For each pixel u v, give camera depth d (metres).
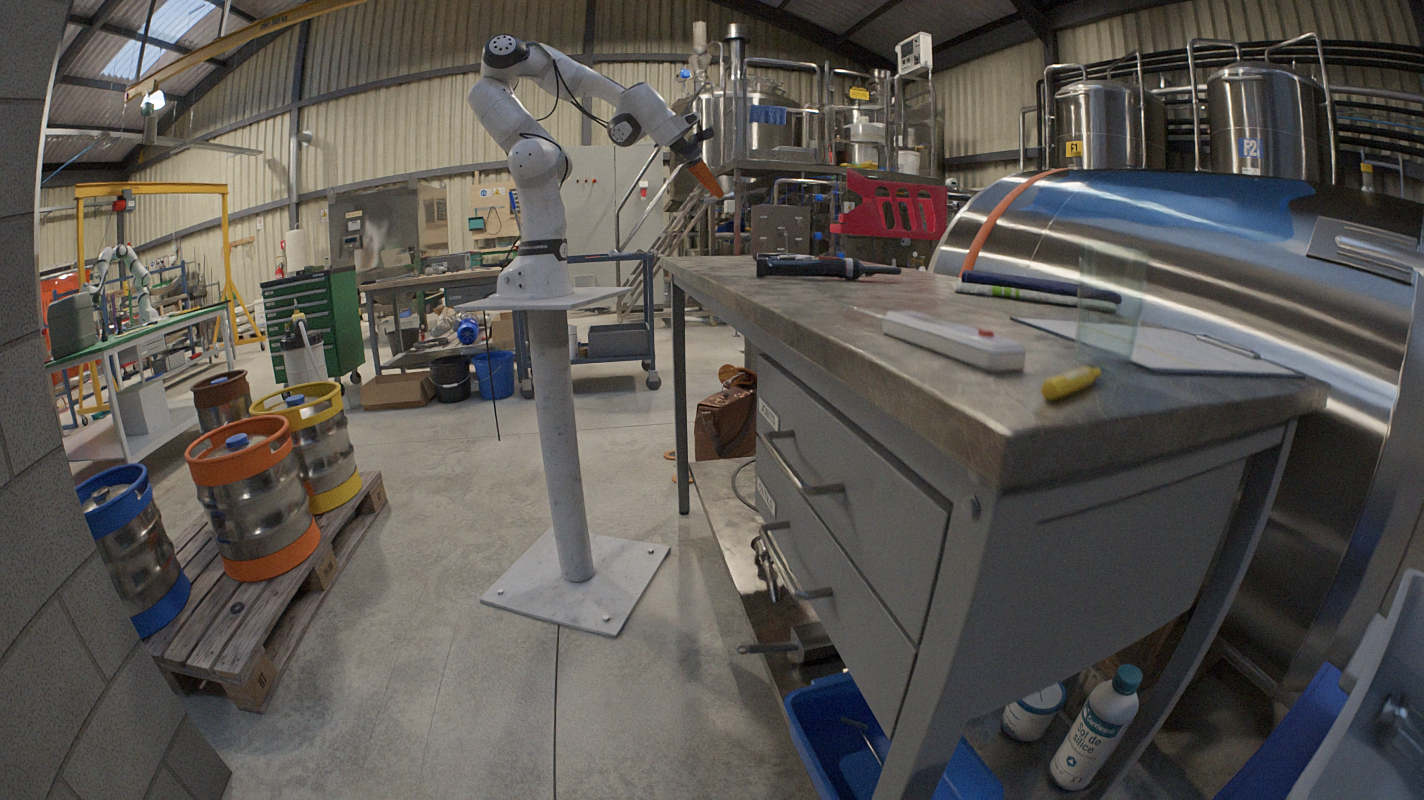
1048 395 0.263
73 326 1.275
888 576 0.403
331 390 1.678
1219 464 0.348
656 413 2.985
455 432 2.669
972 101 6.438
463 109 6.956
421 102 6.709
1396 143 1.134
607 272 6.282
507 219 7.607
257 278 6.724
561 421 1.346
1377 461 0.326
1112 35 3.802
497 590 1.434
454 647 1.199
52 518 0.309
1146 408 0.251
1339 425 0.398
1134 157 3.133
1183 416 0.255
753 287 0.759
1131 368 0.346
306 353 2.324
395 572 1.472
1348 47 1.258
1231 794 0.213
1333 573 0.384
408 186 4.480
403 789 0.761
